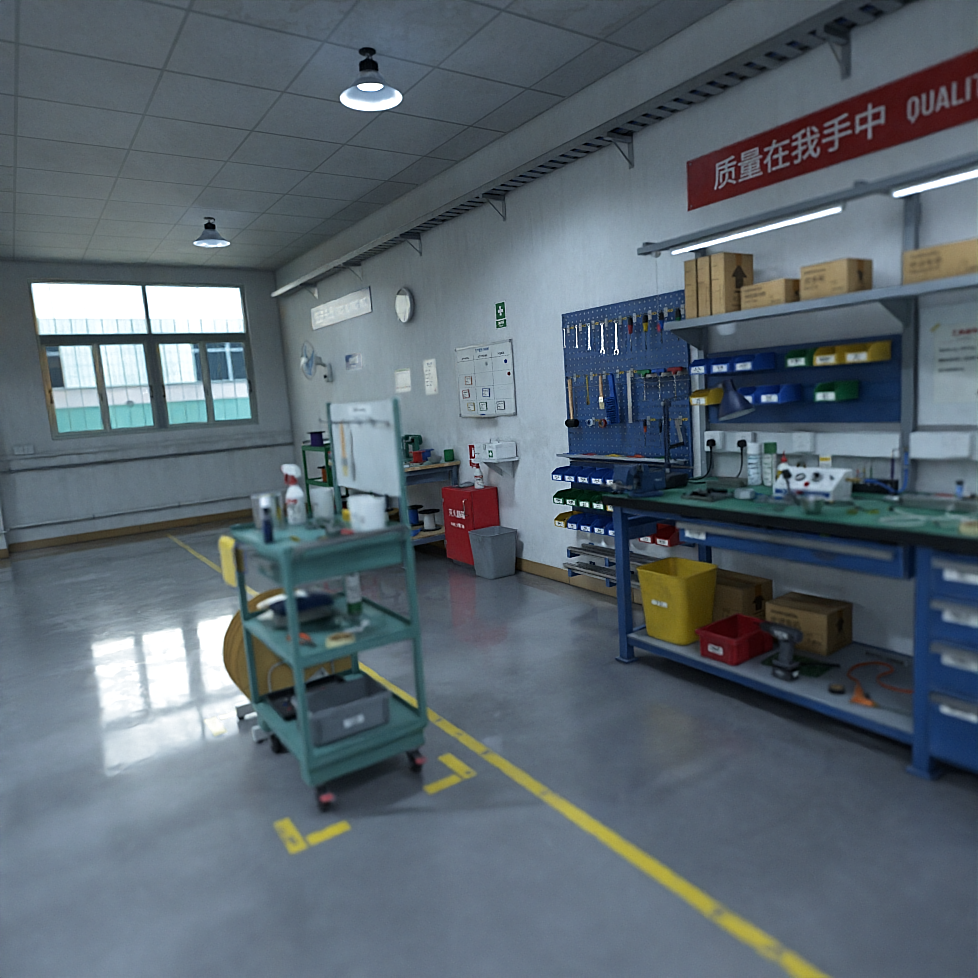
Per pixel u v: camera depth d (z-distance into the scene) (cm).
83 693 346.7
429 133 457.8
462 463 571.9
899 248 277.5
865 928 167.8
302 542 235.1
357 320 699.7
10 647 426.9
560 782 239.0
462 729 281.8
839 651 298.0
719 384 318.7
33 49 321.4
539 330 467.9
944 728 218.8
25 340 738.7
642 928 172.6
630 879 189.9
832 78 289.8
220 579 562.5
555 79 390.9
